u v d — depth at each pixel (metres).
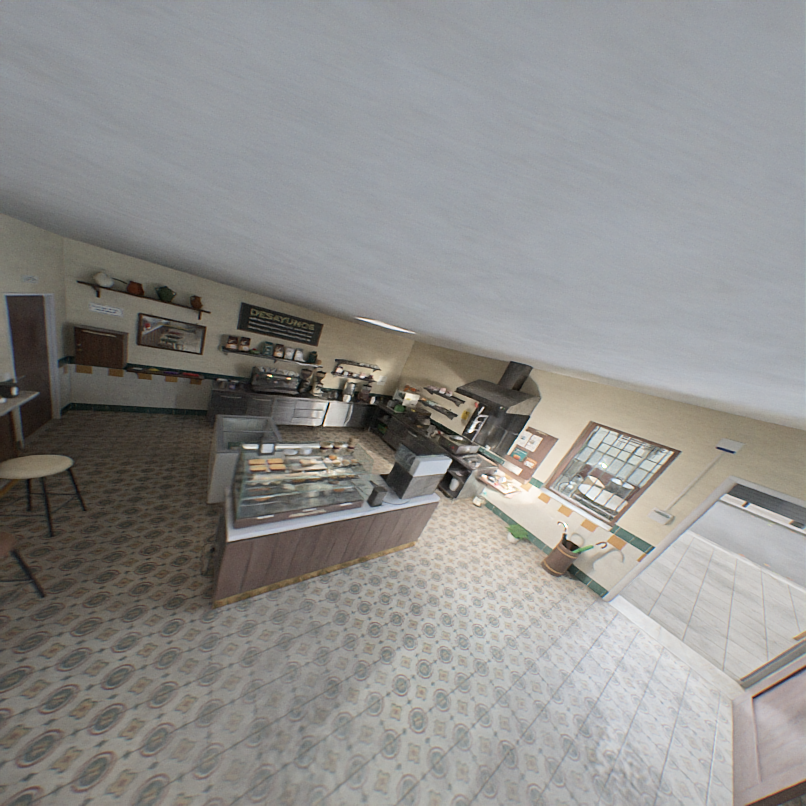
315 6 0.179
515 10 0.154
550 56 0.171
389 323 3.047
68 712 1.310
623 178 0.249
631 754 1.729
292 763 1.339
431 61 0.193
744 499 2.560
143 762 1.231
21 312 2.701
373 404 5.926
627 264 0.397
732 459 2.408
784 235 0.264
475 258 0.528
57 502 2.393
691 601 3.378
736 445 2.368
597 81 0.178
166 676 1.518
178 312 3.939
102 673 1.465
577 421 3.426
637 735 1.838
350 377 5.713
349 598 2.243
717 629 3.021
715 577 4.079
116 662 1.520
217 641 1.732
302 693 1.598
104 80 0.307
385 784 1.352
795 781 1.457
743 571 4.495
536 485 3.734
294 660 1.742
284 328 4.751
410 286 0.922
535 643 2.290
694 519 2.537
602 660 2.300
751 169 0.208
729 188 0.230
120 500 2.590
